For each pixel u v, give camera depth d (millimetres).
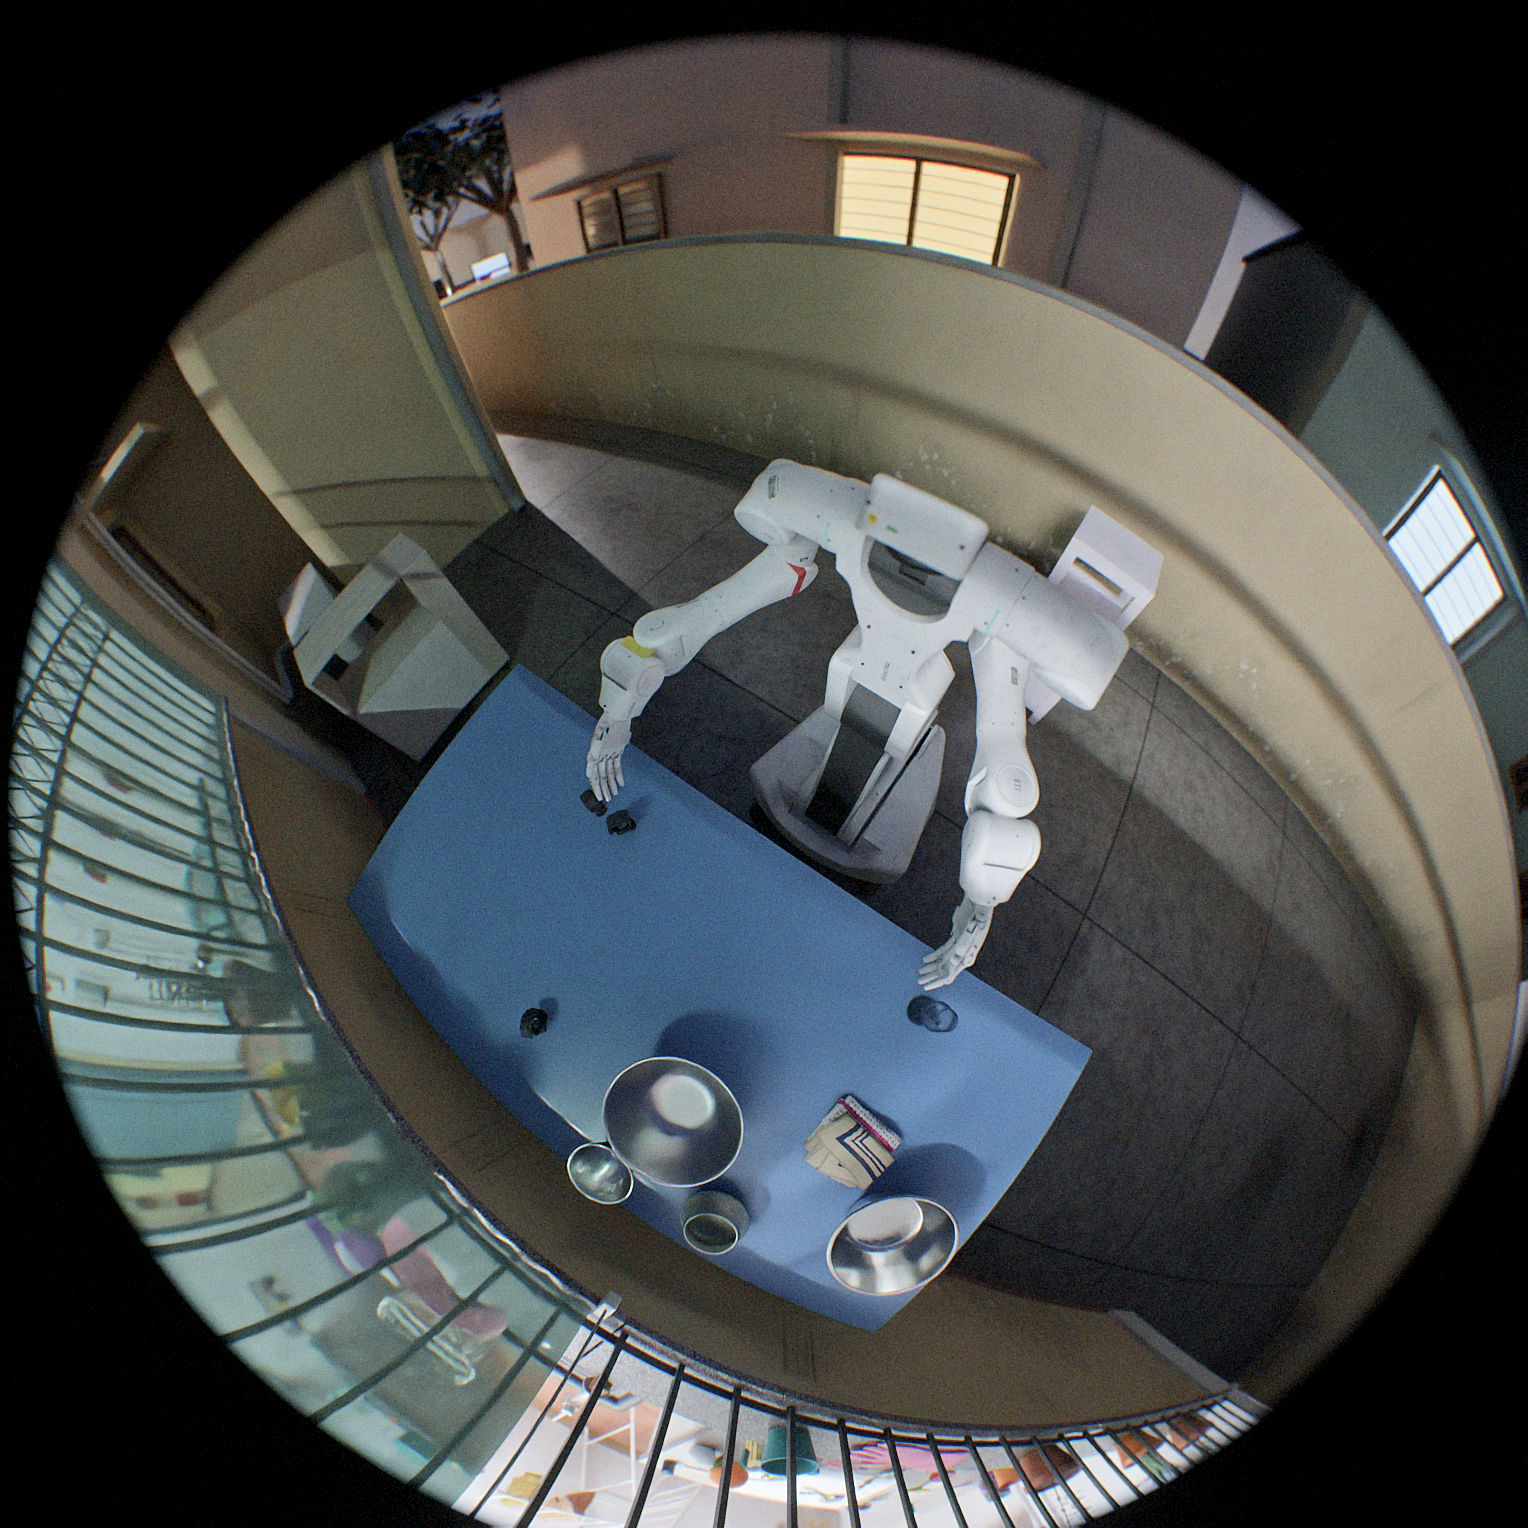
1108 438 1202
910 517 382
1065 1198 1177
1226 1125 1180
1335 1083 1094
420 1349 140
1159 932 1515
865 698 858
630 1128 655
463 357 2420
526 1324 293
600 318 1768
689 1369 357
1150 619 1763
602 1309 394
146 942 191
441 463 1714
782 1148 692
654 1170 603
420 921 813
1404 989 1157
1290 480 707
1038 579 418
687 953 809
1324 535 727
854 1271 549
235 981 372
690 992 786
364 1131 410
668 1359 365
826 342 1512
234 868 523
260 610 1429
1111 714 1841
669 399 2294
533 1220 573
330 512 1300
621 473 2426
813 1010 777
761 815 1532
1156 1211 1083
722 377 1974
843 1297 572
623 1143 619
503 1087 710
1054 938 1528
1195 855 1617
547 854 866
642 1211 640
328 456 1076
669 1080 727
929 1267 532
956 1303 901
